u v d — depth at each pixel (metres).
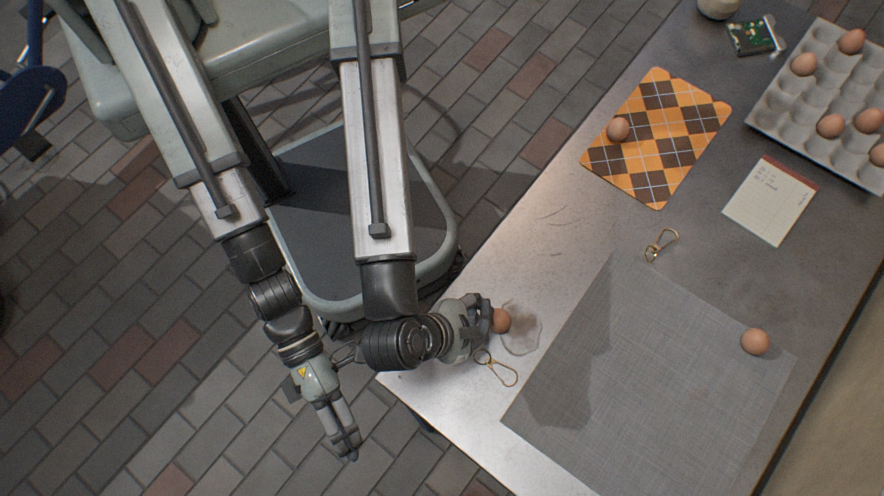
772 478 0.892
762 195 1.043
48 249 1.963
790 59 1.133
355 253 0.691
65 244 1.968
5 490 1.679
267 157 1.520
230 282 1.889
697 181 1.068
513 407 0.927
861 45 1.116
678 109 1.123
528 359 0.960
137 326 1.847
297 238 1.650
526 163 2.006
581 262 1.019
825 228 1.023
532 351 0.964
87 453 1.708
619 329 0.967
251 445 1.696
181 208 1.999
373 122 0.675
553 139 2.037
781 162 1.075
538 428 0.914
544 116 2.074
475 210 1.947
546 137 2.041
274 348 1.801
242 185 0.768
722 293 0.987
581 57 2.163
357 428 0.809
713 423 0.905
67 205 2.023
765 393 0.919
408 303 0.693
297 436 1.700
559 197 1.068
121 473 1.683
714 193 1.057
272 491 1.647
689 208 1.048
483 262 1.027
